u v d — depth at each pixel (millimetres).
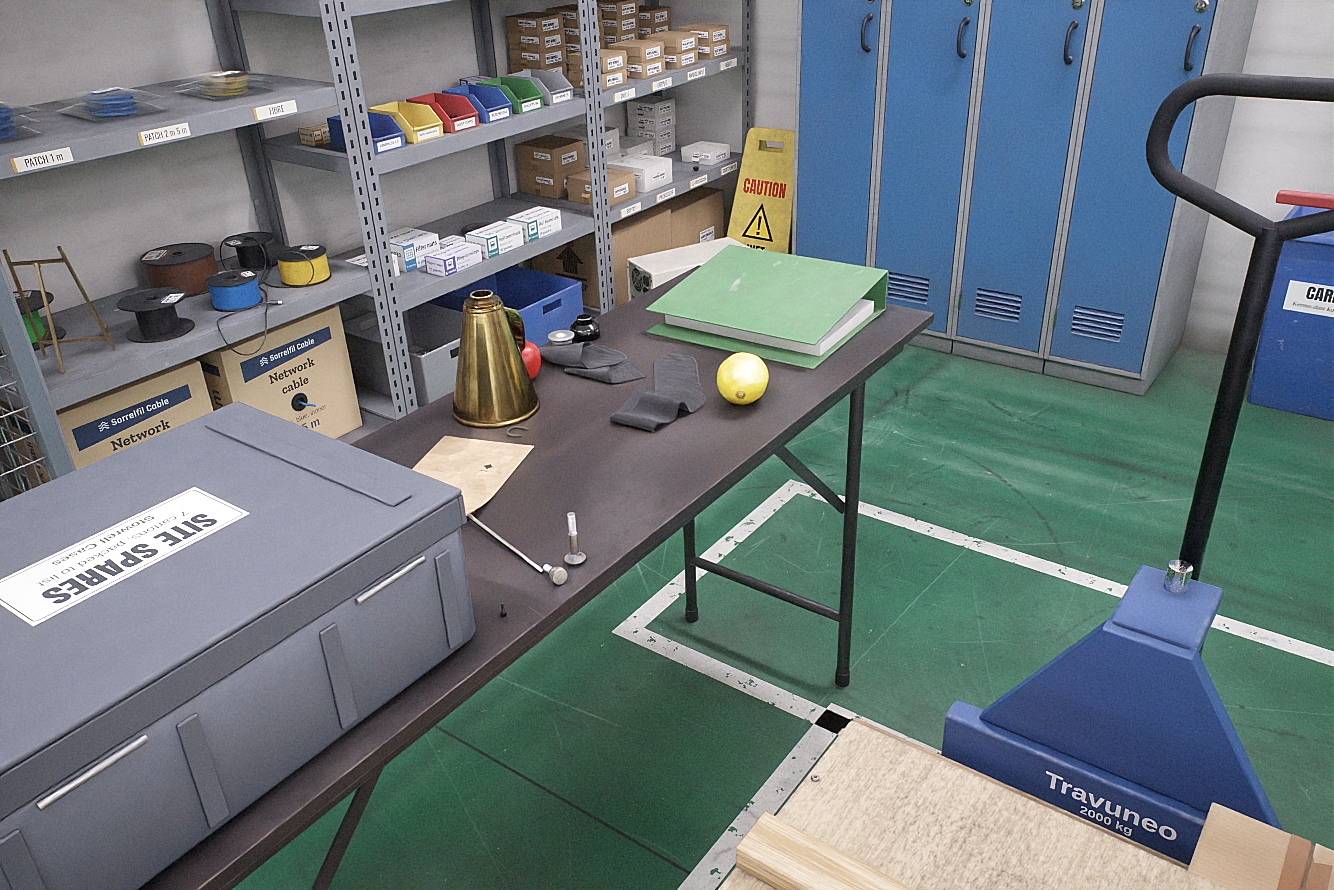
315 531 983
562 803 1908
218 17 2726
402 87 3242
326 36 2482
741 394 1535
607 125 4052
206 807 885
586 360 1730
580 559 1236
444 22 3308
